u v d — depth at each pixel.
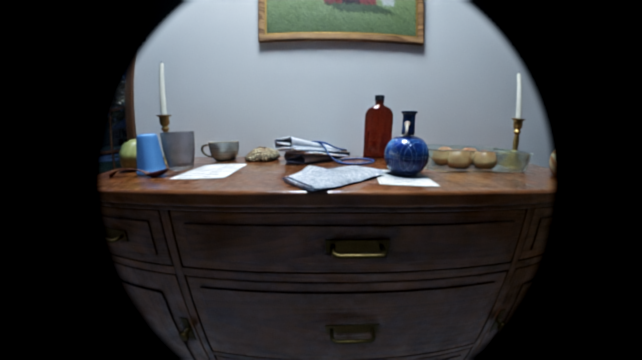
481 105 0.758
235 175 0.436
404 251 0.368
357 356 0.447
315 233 0.358
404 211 0.344
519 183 0.373
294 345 0.430
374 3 0.657
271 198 0.323
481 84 0.737
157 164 0.457
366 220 0.356
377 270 0.382
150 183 0.365
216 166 0.550
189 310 0.413
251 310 0.403
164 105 0.591
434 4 0.663
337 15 0.671
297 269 0.381
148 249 0.369
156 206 0.341
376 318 0.409
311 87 0.746
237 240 0.361
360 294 0.392
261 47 0.708
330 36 0.686
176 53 0.703
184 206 0.341
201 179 0.398
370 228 0.356
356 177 0.378
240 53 0.712
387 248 0.363
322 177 0.356
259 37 0.683
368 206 0.327
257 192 0.322
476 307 0.409
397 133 0.788
